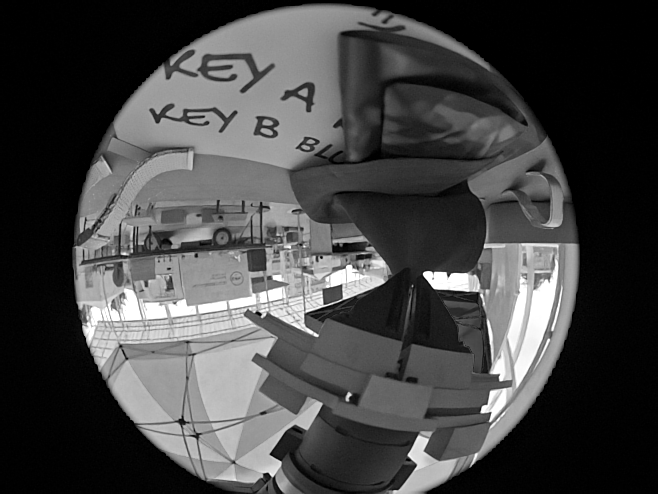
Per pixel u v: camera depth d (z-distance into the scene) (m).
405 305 0.082
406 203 0.109
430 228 0.090
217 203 1.026
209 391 1.100
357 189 0.127
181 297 2.663
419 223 0.098
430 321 0.071
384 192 0.128
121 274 0.638
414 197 0.110
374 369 0.056
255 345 2.153
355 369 0.058
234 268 3.608
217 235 3.309
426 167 0.068
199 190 0.111
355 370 0.057
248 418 0.681
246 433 0.787
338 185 0.121
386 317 0.077
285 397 0.065
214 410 0.897
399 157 0.069
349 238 2.036
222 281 3.383
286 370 0.064
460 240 0.073
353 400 0.051
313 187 0.128
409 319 0.084
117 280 0.579
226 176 0.102
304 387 0.053
